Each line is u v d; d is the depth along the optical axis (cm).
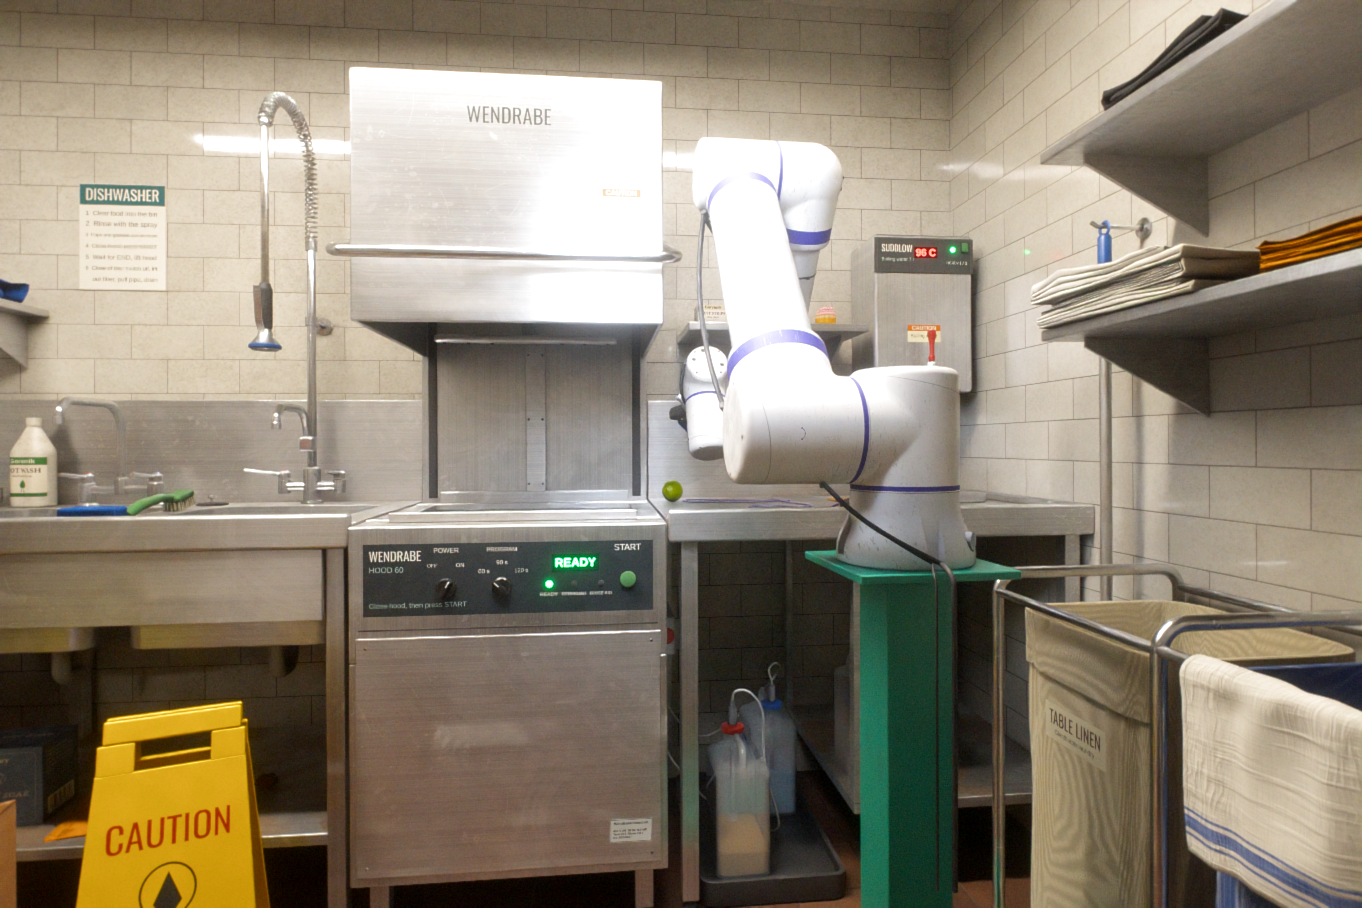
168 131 214.6
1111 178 135.8
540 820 154.8
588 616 156.2
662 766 157.8
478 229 154.4
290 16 218.3
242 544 150.4
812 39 235.0
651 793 157.3
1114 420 163.7
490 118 154.7
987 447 217.4
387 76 152.5
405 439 218.7
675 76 230.3
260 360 217.2
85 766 187.5
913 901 105.0
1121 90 126.9
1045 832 128.3
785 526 162.3
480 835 153.5
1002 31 208.1
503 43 224.8
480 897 169.2
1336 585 114.2
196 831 123.6
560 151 156.2
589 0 227.6
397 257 146.9
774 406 100.0
